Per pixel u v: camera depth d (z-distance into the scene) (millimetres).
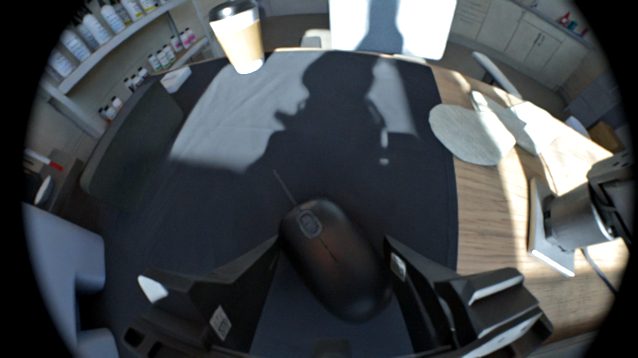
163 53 776
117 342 86
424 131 176
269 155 171
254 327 78
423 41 506
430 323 61
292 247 110
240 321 68
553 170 151
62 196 224
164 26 831
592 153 161
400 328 106
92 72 476
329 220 114
